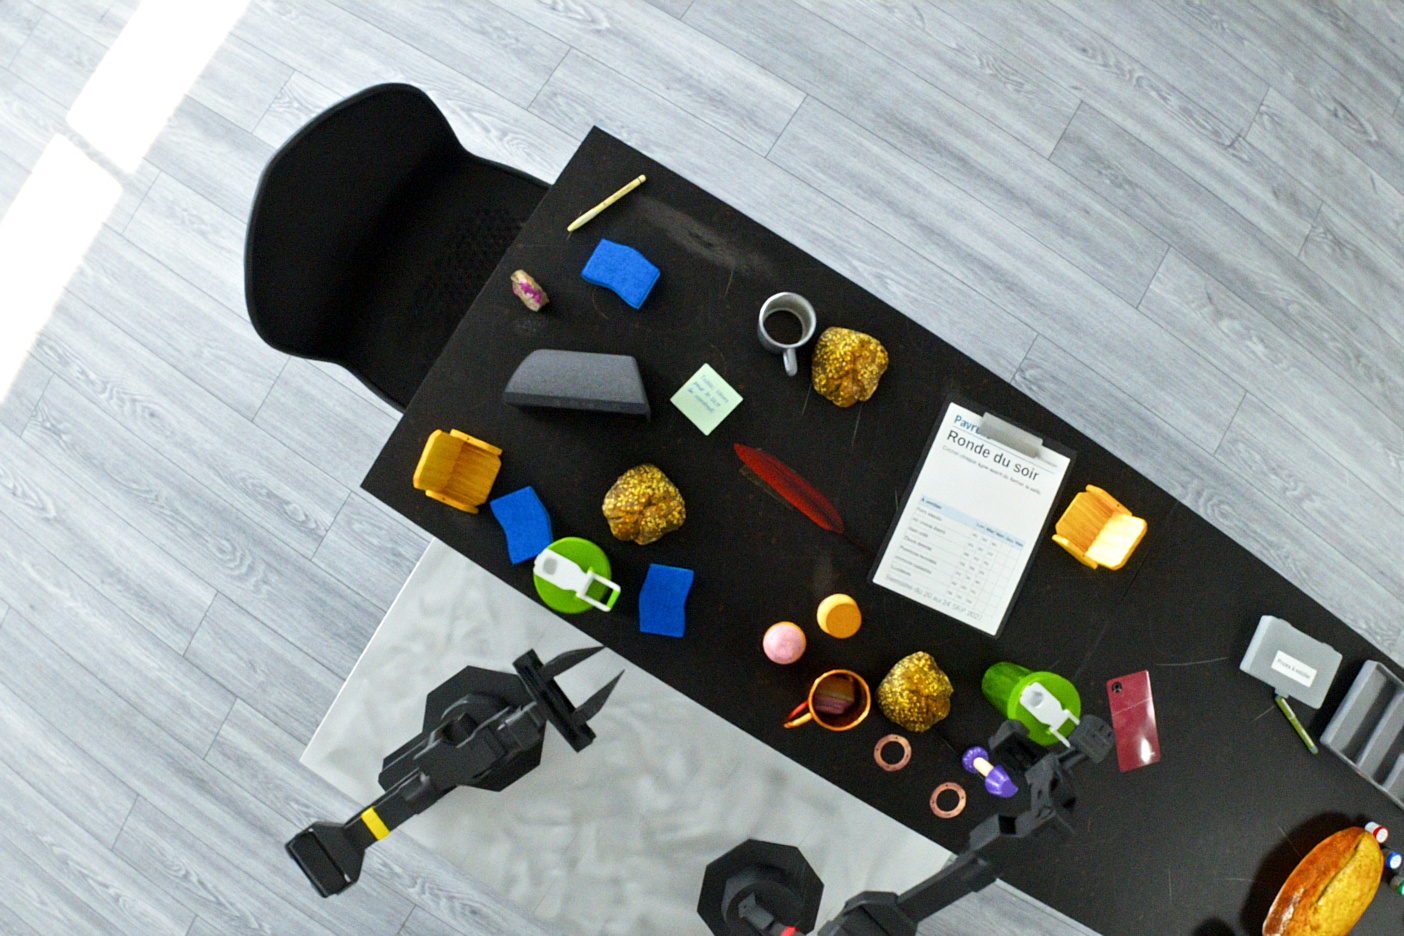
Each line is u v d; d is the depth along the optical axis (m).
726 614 1.519
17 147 2.248
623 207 1.527
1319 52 2.309
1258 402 2.287
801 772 1.650
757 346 1.526
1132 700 1.526
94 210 2.249
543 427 1.519
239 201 2.256
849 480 1.525
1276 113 2.302
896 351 1.530
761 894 1.564
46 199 2.247
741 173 2.275
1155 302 2.287
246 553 2.242
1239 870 1.525
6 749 2.221
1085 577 1.529
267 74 2.262
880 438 1.527
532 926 2.237
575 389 1.387
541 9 2.275
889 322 1.530
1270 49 2.306
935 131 2.285
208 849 2.227
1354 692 1.512
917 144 2.283
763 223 2.274
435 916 2.234
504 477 1.517
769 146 2.278
